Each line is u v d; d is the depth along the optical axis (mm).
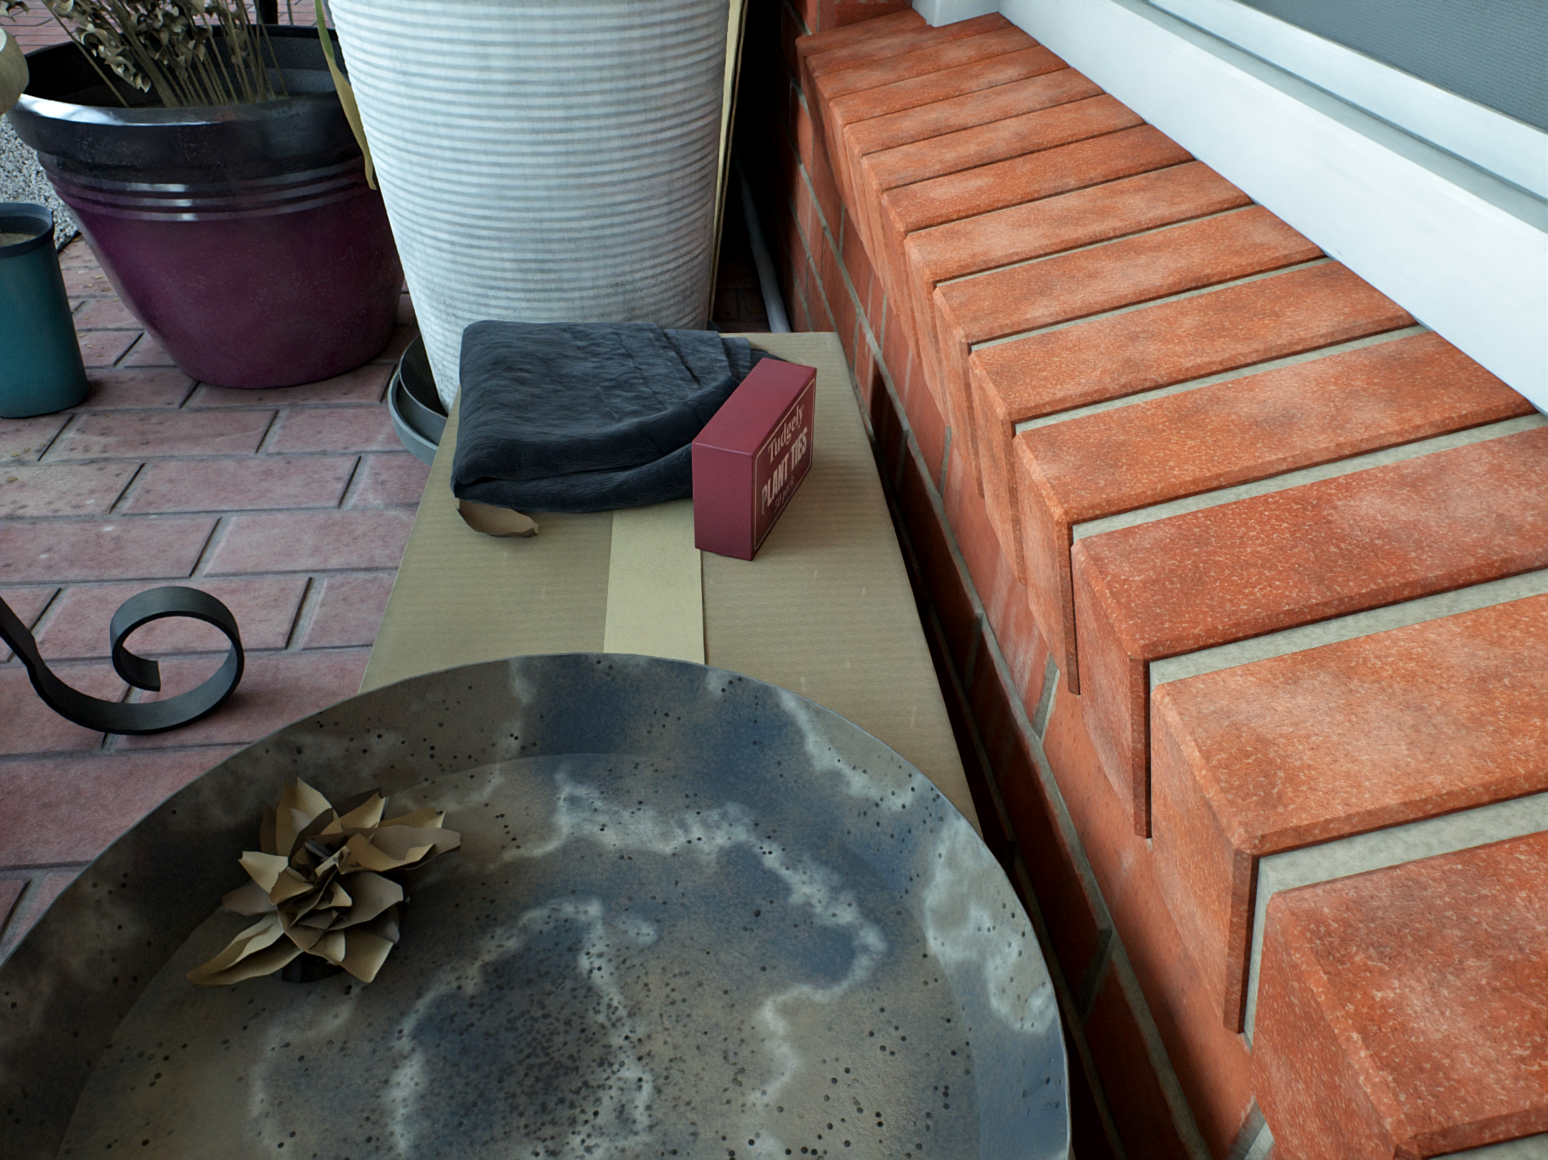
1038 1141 329
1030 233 560
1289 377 412
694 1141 354
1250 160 537
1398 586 319
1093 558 356
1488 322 388
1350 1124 233
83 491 1074
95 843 737
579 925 417
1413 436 374
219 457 1136
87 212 1091
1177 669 318
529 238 876
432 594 580
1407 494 348
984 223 582
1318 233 485
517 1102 362
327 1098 361
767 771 472
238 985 392
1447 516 337
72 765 791
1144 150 614
